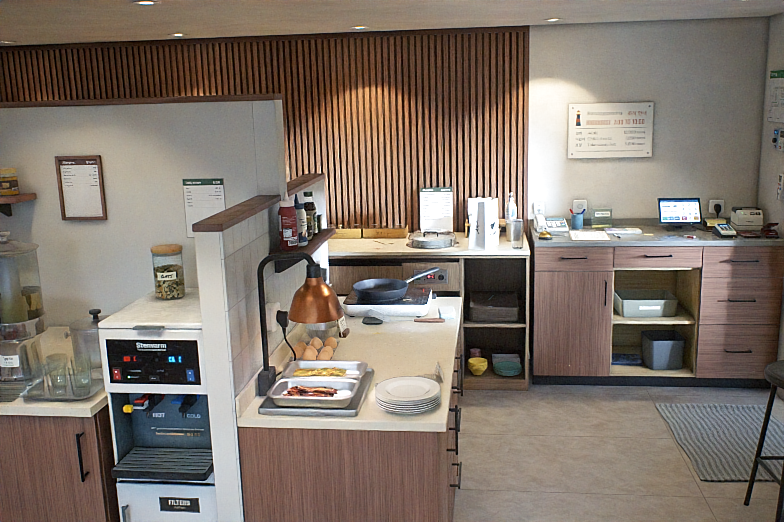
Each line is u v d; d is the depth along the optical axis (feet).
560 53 15.832
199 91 16.896
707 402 14.595
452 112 16.342
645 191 16.210
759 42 15.338
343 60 16.435
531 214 16.596
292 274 9.487
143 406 7.756
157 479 7.633
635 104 15.816
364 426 7.200
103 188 9.141
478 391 15.465
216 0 10.511
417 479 7.250
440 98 16.311
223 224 6.971
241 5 11.145
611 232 15.443
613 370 15.458
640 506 11.021
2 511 7.978
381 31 16.152
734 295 14.661
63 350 9.284
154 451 8.058
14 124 9.128
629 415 14.116
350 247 15.510
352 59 16.358
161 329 7.375
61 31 14.217
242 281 7.550
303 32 15.983
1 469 7.871
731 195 16.020
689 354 15.431
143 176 9.073
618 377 15.501
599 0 11.774
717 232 14.838
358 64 16.364
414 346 9.274
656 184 16.154
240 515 7.559
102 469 7.783
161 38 16.430
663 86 15.729
